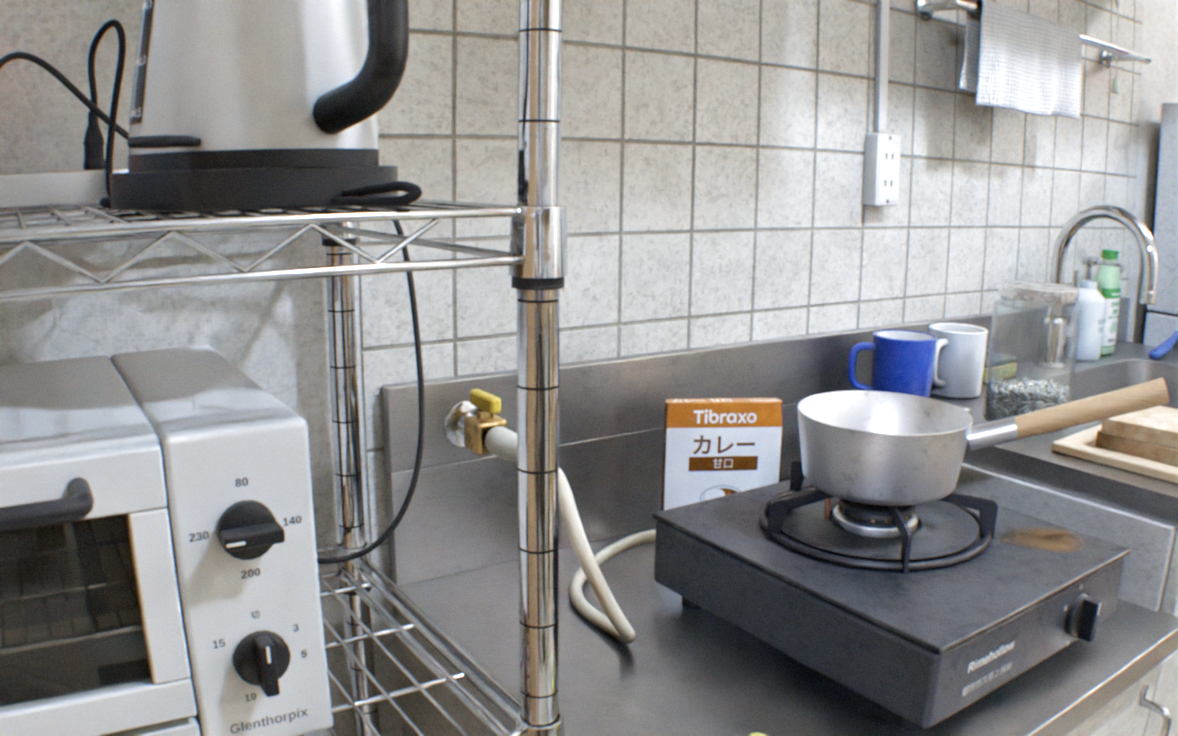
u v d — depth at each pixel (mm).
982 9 1202
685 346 1128
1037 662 742
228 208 503
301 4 505
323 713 558
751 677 785
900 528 785
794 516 901
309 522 533
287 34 502
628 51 1010
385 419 921
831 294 1254
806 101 1169
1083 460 982
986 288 1460
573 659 814
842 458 807
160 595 486
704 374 1128
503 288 978
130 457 465
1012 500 1015
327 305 848
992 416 1137
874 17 1213
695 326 1131
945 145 1341
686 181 1085
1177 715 952
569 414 1030
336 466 875
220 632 513
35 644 472
